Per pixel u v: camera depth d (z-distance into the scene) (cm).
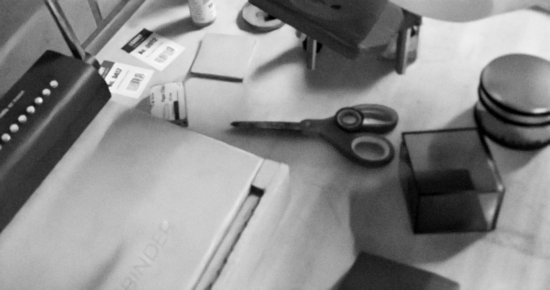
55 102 74.3
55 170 74.3
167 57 94.4
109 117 78.7
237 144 80.4
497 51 83.2
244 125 81.2
